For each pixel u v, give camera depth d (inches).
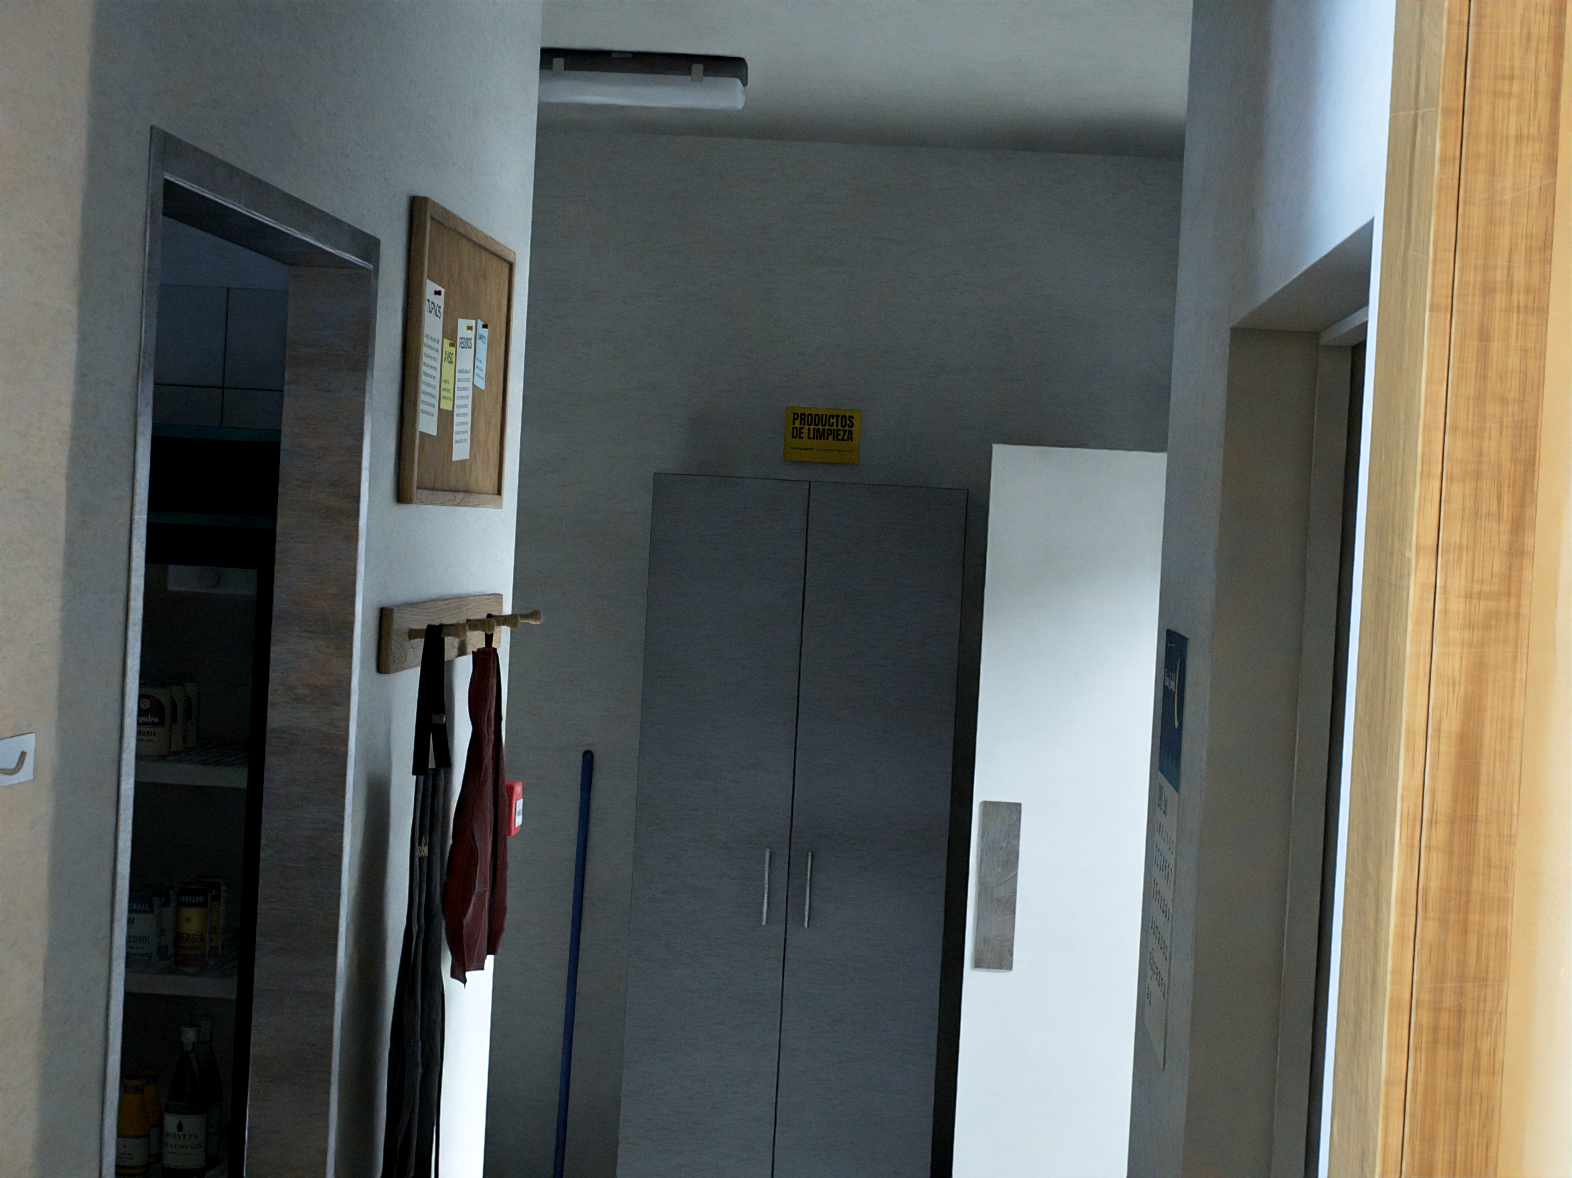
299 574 150.52
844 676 259.29
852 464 276.69
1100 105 243.81
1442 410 55.08
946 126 261.35
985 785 243.62
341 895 150.91
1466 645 55.13
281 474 150.48
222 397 198.71
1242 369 103.09
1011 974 243.62
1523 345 54.96
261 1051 151.11
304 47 133.16
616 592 278.34
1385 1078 55.38
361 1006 158.53
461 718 185.55
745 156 276.78
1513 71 54.88
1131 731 242.17
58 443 100.42
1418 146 57.22
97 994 108.70
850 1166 260.07
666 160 277.27
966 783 276.57
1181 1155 104.20
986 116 253.78
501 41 186.54
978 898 243.78
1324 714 102.66
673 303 277.48
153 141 109.32
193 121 115.24
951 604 258.57
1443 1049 55.30
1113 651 242.23
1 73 92.55
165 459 174.16
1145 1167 121.28
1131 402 274.92
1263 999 103.45
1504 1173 55.74
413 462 160.14
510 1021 279.75
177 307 198.71
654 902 260.74
